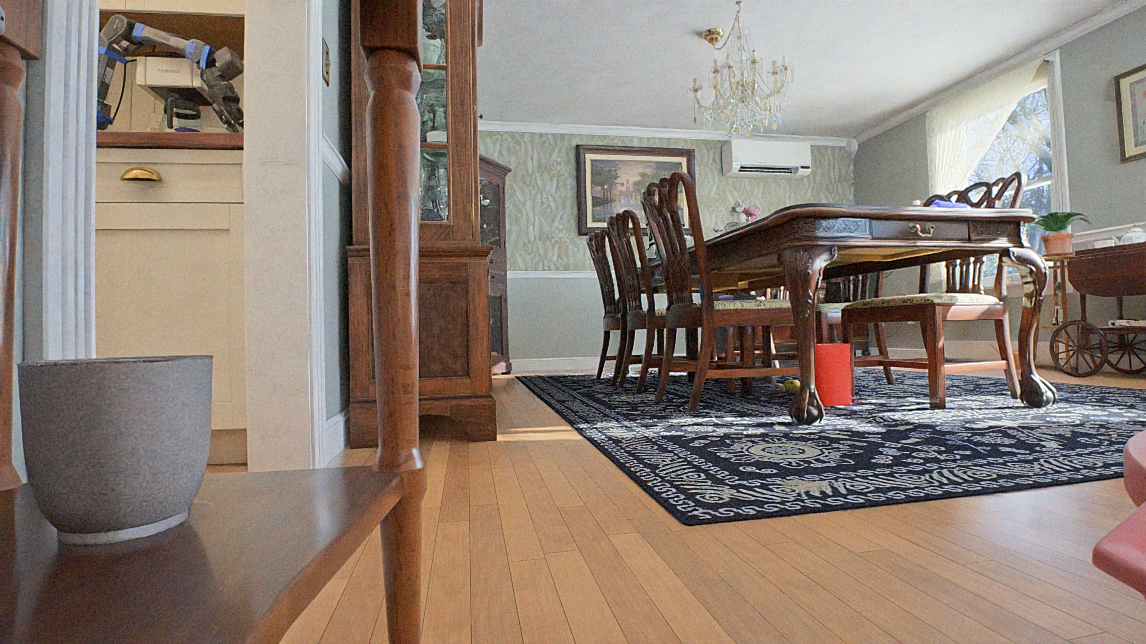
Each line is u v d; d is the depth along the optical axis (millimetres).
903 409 2197
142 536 283
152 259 1474
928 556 811
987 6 3360
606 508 1092
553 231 5268
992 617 632
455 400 1801
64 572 239
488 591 747
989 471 1241
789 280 1959
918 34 3700
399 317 421
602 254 3685
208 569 243
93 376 263
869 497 1089
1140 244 2899
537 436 1878
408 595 421
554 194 5279
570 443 1745
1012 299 4145
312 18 1457
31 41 403
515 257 5198
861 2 3324
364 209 1807
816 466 1348
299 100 1434
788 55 3987
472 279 1835
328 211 1666
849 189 5856
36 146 500
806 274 1911
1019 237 2139
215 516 318
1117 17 3353
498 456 1584
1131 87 3290
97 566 246
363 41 416
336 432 1648
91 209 574
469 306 1831
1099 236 3518
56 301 512
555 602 712
